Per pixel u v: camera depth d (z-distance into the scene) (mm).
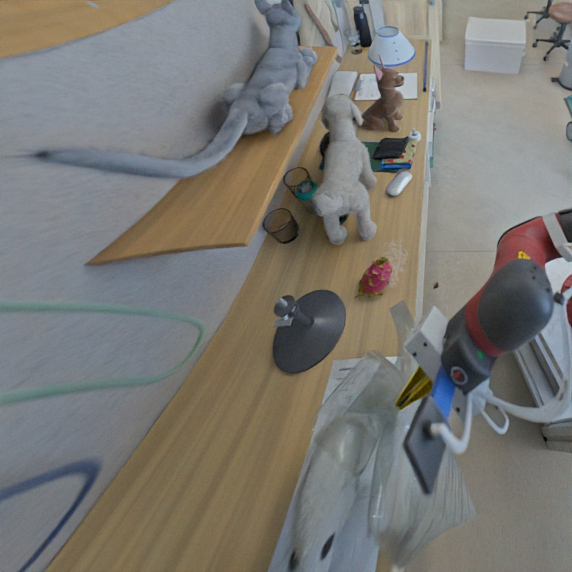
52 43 553
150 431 767
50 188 564
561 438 1078
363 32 1737
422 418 402
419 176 1171
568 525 1175
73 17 573
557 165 2116
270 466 711
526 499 1184
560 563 1150
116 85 617
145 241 617
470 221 1819
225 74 838
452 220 1822
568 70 2586
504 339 426
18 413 611
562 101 2586
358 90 1514
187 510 708
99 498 740
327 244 989
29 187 552
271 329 837
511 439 1240
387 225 1033
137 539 707
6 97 539
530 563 1144
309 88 935
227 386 781
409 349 505
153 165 515
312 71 995
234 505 699
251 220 637
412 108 1442
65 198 575
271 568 666
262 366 793
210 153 620
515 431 1251
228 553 680
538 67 2930
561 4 2866
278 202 1084
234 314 865
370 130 1339
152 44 670
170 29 704
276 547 673
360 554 659
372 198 1104
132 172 502
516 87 2716
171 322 738
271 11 896
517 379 1336
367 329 832
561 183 2014
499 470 1205
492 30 2760
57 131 565
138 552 701
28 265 565
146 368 723
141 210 651
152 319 704
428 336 495
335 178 871
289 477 701
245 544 680
